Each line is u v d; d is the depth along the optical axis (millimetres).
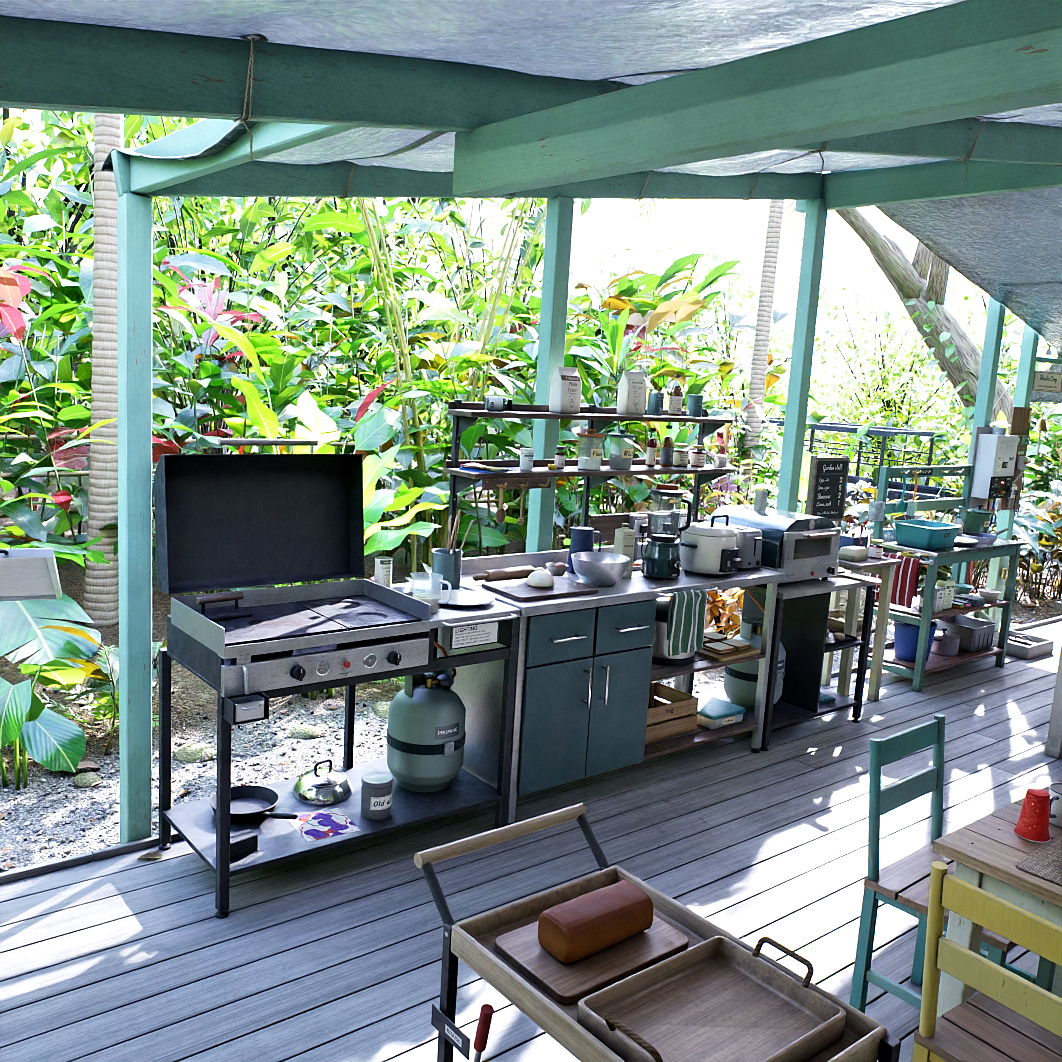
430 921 3182
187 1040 2559
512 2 1352
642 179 4576
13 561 2452
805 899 3462
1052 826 2424
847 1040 1523
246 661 3026
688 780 4441
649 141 1821
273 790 3728
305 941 3029
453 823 3881
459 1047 1698
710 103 1706
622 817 4024
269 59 1918
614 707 4104
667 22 1616
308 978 2848
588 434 4284
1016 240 5631
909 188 5026
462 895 3352
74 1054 2481
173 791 4425
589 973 1625
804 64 1556
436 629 4132
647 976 1598
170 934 3021
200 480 3463
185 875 3369
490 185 2199
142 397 3300
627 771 4501
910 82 1421
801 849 3838
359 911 3214
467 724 4037
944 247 6010
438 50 1840
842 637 5274
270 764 4790
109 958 2883
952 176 4848
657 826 3962
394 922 3163
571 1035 1470
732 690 5074
